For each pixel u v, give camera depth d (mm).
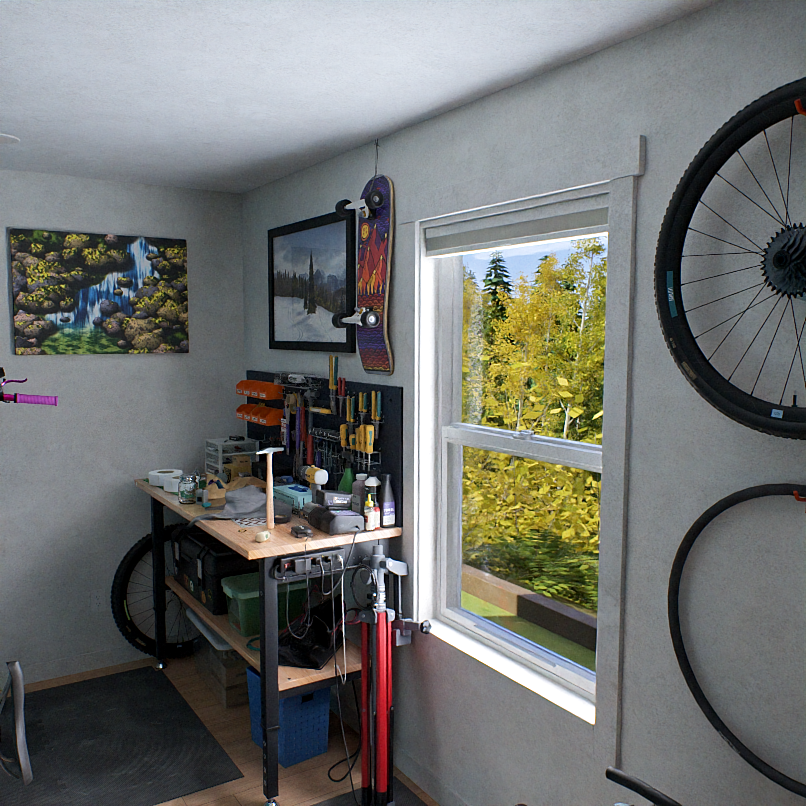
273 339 3895
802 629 1664
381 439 3037
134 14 1832
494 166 2438
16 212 3636
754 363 1728
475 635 2767
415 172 2805
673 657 1952
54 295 3718
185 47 2044
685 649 1920
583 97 2113
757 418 1619
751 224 1718
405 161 2856
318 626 2975
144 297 3942
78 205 3775
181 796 2893
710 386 1715
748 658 1776
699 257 1833
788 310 1656
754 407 1629
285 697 2810
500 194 2385
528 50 2060
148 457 4052
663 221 1796
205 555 3507
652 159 1932
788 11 1625
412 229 2807
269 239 3860
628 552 2058
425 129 2740
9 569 3743
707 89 1794
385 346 2965
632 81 1972
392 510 2956
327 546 2797
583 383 25592
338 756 3171
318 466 3439
